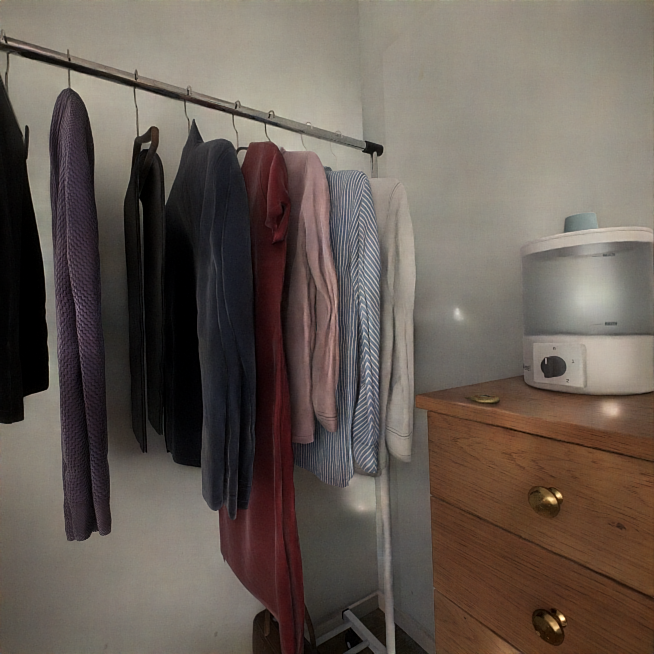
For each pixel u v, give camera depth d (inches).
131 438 39.27
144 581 39.75
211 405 24.69
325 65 52.94
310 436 29.98
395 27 50.00
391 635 41.86
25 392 29.58
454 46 42.43
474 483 20.99
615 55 29.94
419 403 23.60
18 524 34.27
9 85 34.35
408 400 31.47
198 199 28.26
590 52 31.37
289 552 27.57
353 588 54.32
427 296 46.93
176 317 34.47
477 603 21.09
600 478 15.83
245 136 46.44
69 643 36.20
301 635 26.62
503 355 38.73
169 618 41.02
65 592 36.08
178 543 41.61
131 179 25.63
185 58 42.72
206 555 43.22
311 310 30.41
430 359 46.87
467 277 42.01
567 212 33.24
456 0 42.02
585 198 32.03
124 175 39.25
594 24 31.07
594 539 16.10
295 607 27.66
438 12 44.11
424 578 48.96
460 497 21.81
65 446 19.22
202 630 42.88
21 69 34.83
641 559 14.75
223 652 44.13
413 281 31.60
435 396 23.04
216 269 23.21
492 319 39.63
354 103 55.61
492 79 38.74
